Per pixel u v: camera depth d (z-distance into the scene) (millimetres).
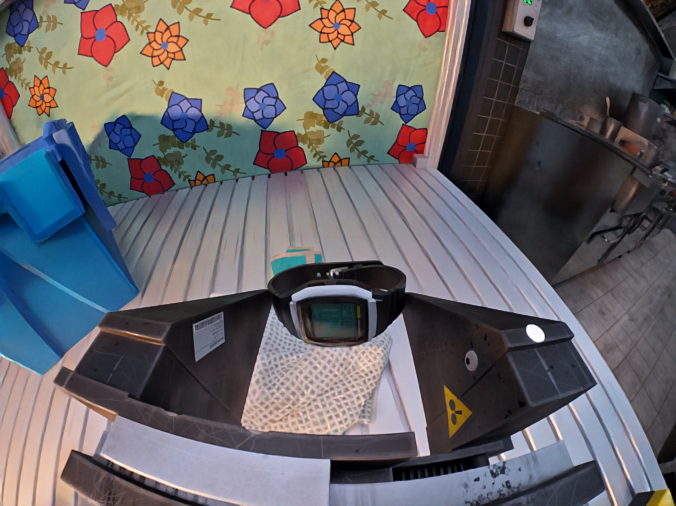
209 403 62
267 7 344
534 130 898
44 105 291
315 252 404
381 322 113
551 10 576
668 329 832
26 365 172
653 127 766
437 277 377
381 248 425
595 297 1120
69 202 180
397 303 119
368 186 589
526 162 1003
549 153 854
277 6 347
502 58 783
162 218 494
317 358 230
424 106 579
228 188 585
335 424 197
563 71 820
